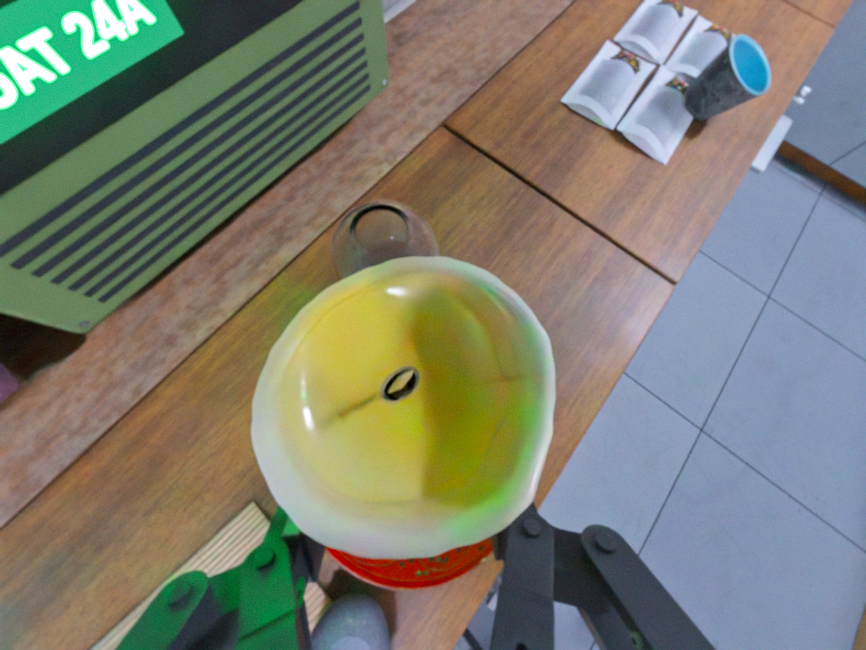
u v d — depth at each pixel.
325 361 0.103
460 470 0.096
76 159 0.233
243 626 0.073
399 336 0.109
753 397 1.050
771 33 0.600
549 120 0.504
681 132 0.511
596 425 0.991
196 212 0.330
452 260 0.100
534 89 0.520
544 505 0.918
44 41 0.189
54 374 0.353
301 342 0.100
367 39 0.363
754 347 1.100
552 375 0.085
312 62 0.329
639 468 0.964
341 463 0.095
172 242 0.330
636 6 0.596
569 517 0.914
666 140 0.500
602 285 0.428
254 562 0.085
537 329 0.086
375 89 0.420
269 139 0.344
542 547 0.087
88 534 0.314
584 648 0.829
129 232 0.292
